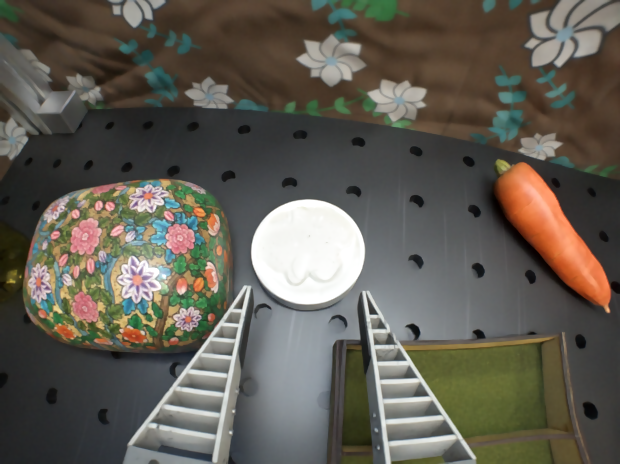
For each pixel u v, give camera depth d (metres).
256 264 0.228
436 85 0.252
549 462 0.178
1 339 0.216
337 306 0.236
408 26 0.208
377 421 0.131
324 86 0.277
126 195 0.180
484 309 0.233
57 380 0.205
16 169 0.294
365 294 0.194
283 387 0.212
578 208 0.272
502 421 0.192
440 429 0.128
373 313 0.187
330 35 0.228
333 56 0.246
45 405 0.196
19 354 0.211
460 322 0.230
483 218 0.266
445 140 0.301
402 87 0.263
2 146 0.284
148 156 0.293
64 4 0.210
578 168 0.291
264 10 0.213
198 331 0.179
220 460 0.111
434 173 0.284
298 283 0.222
